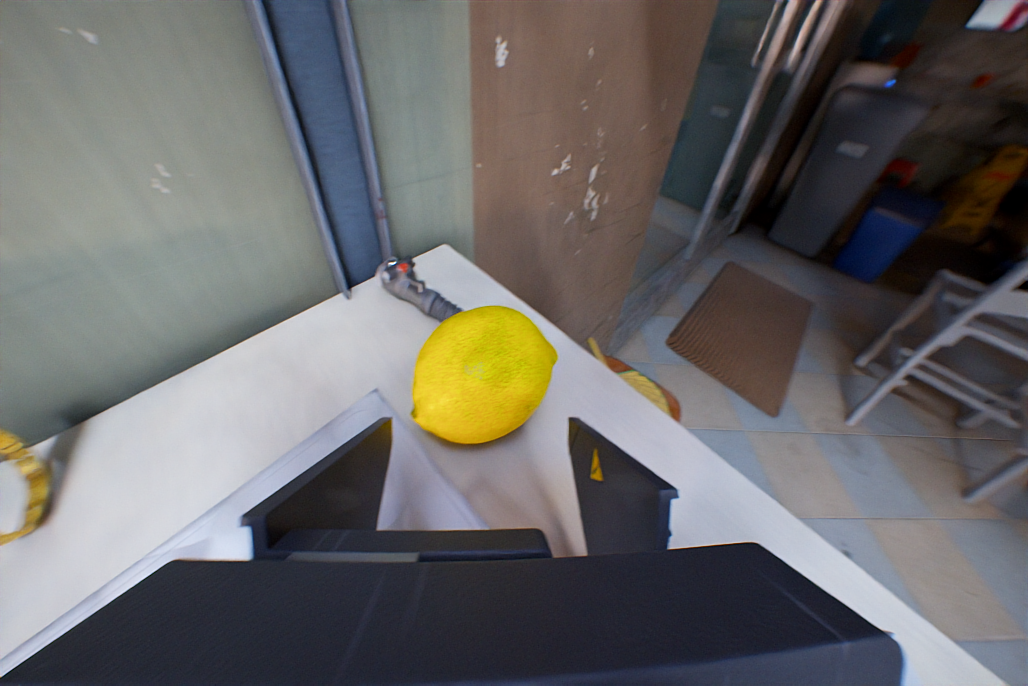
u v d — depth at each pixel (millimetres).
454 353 171
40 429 201
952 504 1033
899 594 854
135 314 213
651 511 67
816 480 1078
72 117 155
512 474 202
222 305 251
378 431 112
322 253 292
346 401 230
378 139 278
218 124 199
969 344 1627
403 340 272
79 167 165
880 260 1882
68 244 175
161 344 232
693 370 1393
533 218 496
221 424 212
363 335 274
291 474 193
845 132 1721
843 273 2042
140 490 180
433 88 290
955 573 892
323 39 213
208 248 227
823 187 1903
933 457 1154
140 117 173
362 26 228
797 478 1081
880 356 1520
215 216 221
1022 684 727
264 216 244
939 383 1115
